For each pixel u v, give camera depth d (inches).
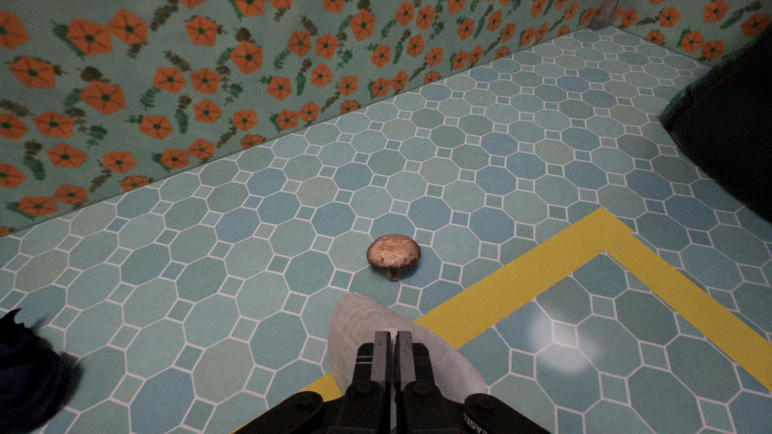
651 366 10.03
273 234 13.62
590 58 21.32
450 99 19.08
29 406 9.54
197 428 9.48
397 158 16.17
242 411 9.70
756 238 12.64
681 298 11.29
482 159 15.90
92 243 13.68
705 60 20.22
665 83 19.27
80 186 14.23
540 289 11.69
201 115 14.74
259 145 17.18
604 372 9.98
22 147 12.31
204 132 15.32
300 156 16.53
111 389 10.20
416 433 3.25
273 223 13.97
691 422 9.13
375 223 13.77
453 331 10.90
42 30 10.53
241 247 13.28
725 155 13.78
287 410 3.84
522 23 20.62
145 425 9.57
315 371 10.30
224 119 15.38
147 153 14.69
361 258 12.76
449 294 11.71
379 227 13.64
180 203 14.88
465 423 3.88
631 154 15.73
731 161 13.60
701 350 10.26
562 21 22.31
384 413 4.13
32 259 13.30
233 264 12.80
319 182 15.36
